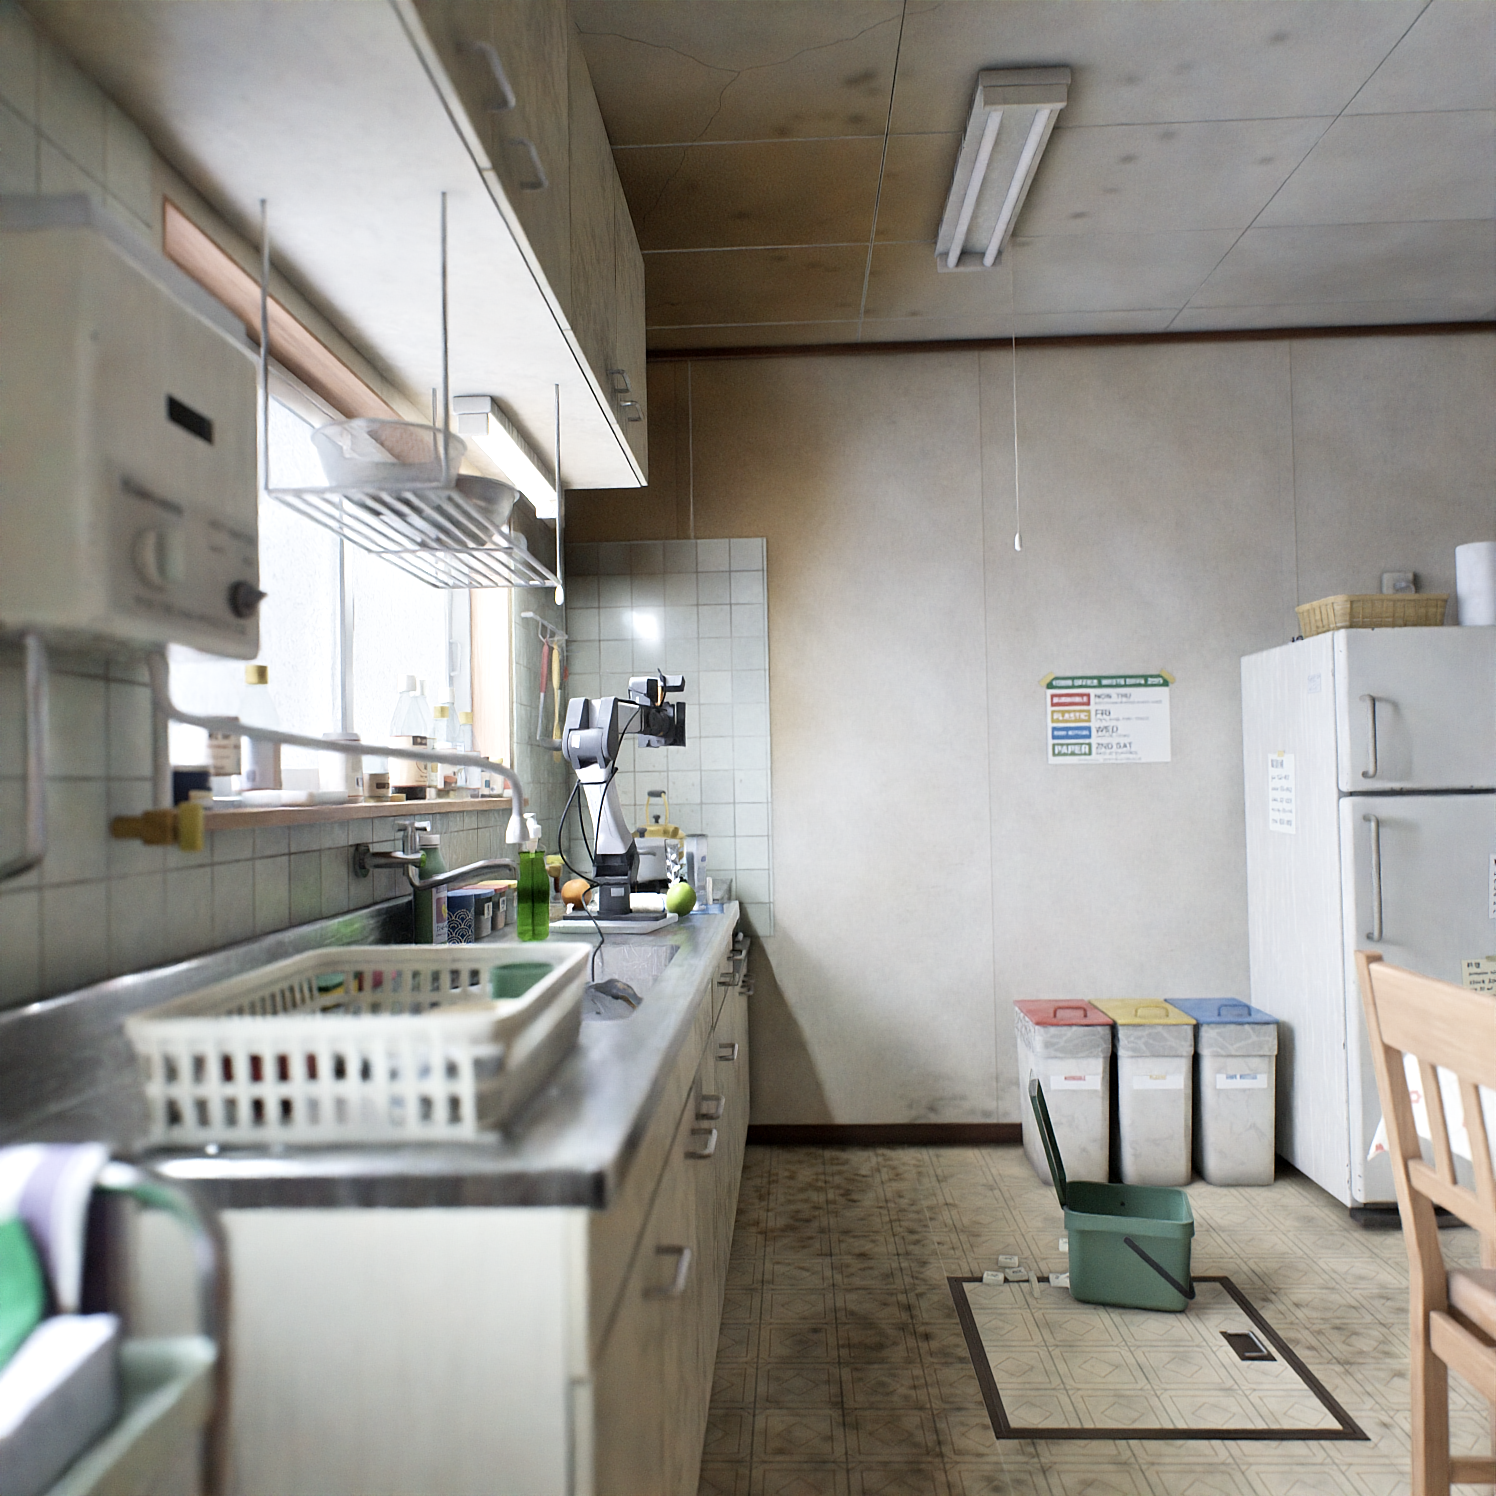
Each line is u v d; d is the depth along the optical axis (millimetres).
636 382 2490
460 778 2331
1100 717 3321
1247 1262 2461
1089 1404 1911
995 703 3336
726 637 3367
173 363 1017
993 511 3350
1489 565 2797
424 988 1257
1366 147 2369
